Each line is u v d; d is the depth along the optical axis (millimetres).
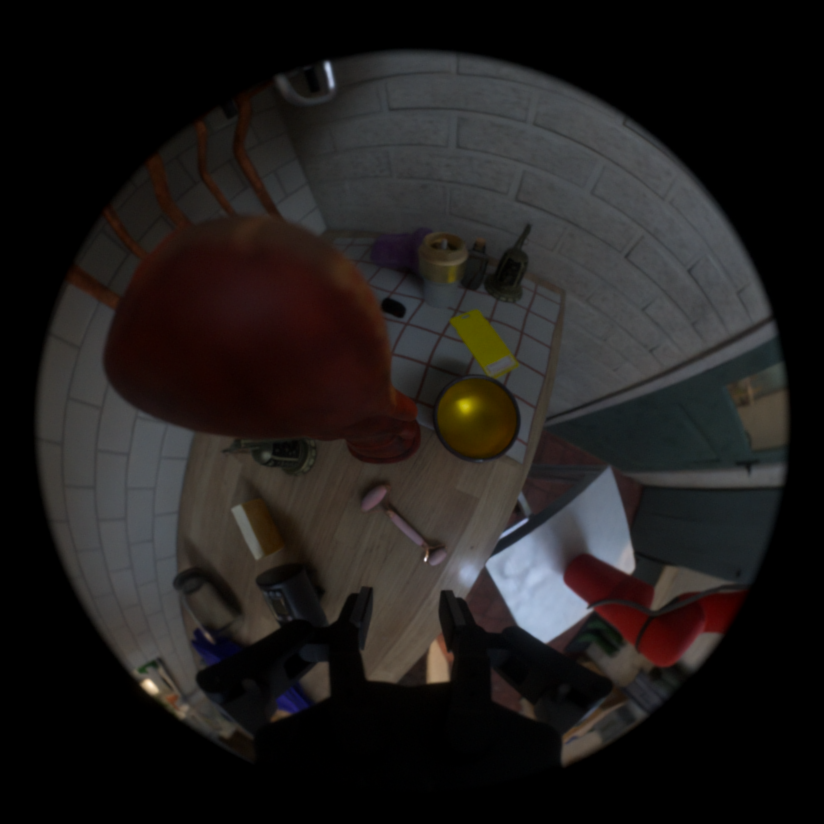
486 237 311
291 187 224
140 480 186
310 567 269
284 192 222
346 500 285
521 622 308
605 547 322
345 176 233
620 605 150
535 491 1117
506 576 334
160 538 227
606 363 443
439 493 280
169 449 257
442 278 250
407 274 344
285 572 204
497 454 213
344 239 379
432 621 245
